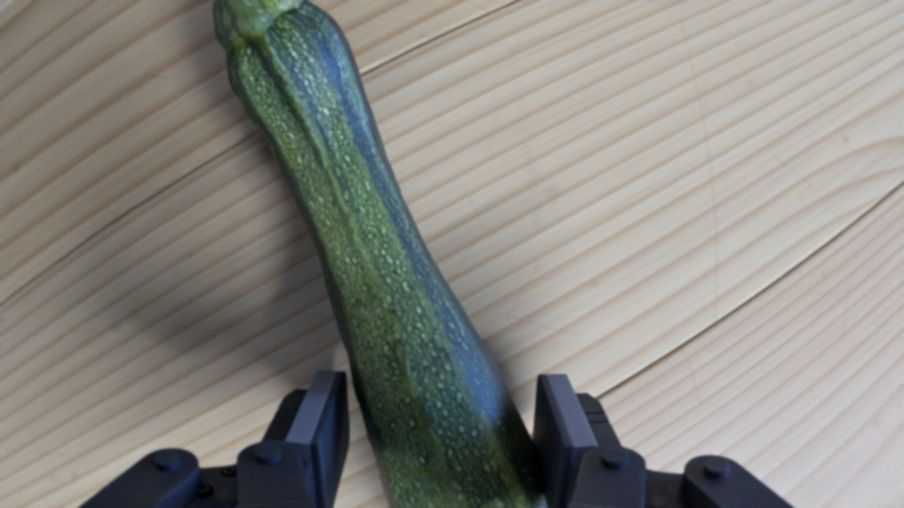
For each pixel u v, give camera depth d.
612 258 0.164
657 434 0.159
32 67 0.169
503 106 0.168
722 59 0.171
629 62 0.170
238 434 0.157
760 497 0.087
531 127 0.168
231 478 0.100
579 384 0.160
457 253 0.164
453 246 0.164
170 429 0.157
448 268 0.163
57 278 0.161
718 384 0.160
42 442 0.155
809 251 0.165
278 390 0.159
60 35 0.170
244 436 0.157
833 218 0.166
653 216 0.165
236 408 0.158
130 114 0.167
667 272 0.164
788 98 0.170
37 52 0.169
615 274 0.163
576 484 0.095
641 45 0.171
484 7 0.172
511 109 0.168
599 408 0.132
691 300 0.163
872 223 0.166
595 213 0.165
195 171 0.165
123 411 0.157
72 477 0.154
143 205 0.164
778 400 0.160
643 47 0.171
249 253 0.163
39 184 0.164
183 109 0.167
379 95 0.168
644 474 0.097
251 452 0.101
